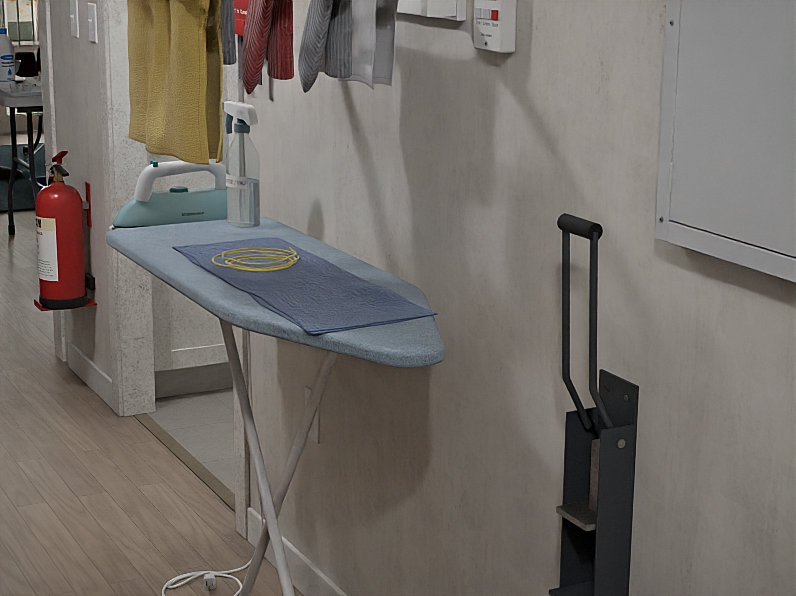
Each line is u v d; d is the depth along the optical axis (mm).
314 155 3234
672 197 2092
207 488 4166
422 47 2756
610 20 2234
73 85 4856
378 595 3181
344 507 3290
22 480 4213
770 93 1893
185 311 4832
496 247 2597
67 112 4954
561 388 2460
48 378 5117
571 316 2411
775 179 1902
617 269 2285
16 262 6759
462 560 2829
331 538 3372
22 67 8942
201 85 2598
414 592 3025
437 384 2843
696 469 2164
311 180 3262
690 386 2156
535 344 2517
